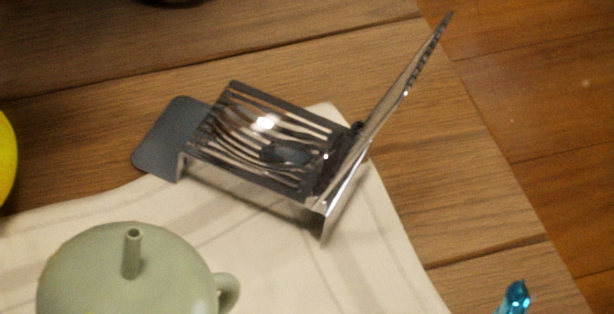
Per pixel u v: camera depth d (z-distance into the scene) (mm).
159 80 947
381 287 870
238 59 965
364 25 997
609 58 2140
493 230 906
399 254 884
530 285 885
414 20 1005
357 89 962
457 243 897
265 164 884
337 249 882
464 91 971
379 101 881
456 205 914
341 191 870
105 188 891
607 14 2193
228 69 959
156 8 984
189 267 753
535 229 910
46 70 941
